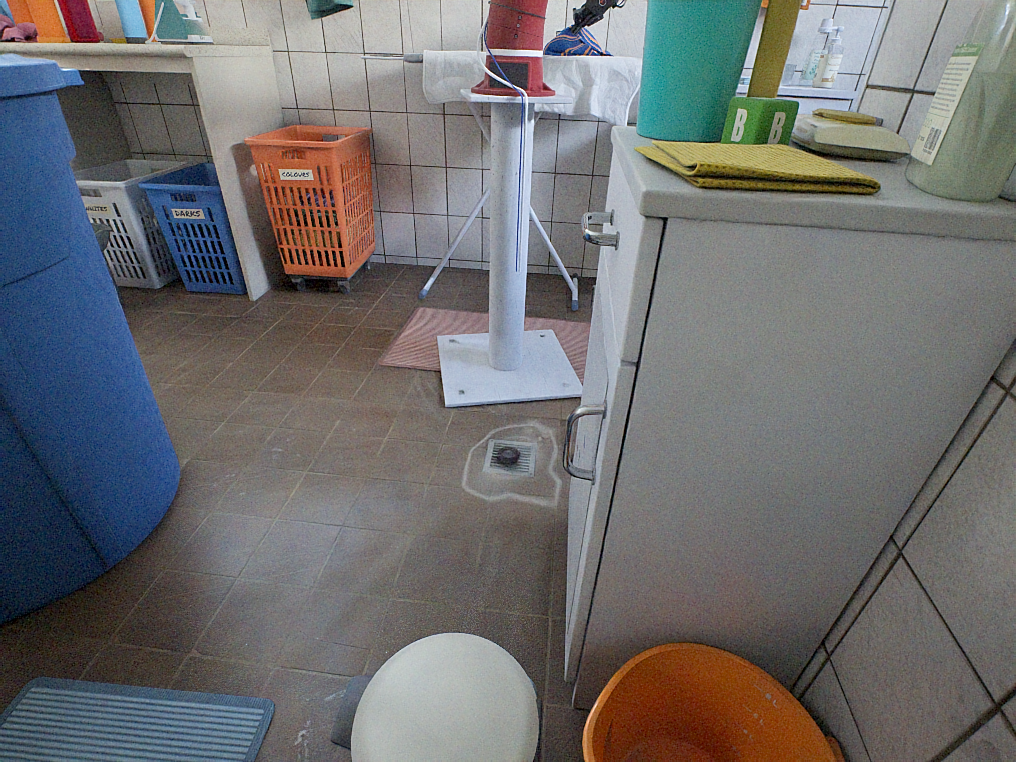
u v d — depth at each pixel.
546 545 1.090
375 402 1.509
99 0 1.991
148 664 0.852
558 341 1.824
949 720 0.451
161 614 0.928
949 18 0.524
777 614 0.637
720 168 0.383
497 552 1.071
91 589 0.964
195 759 0.736
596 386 0.661
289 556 1.045
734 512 0.553
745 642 0.676
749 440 0.499
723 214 0.384
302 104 2.125
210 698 0.807
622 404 0.495
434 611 0.954
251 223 2.000
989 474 0.435
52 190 0.769
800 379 0.458
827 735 0.633
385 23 1.938
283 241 1.999
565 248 2.334
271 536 1.086
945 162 0.387
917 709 0.490
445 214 2.310
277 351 1.737
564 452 0.571
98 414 0.906
